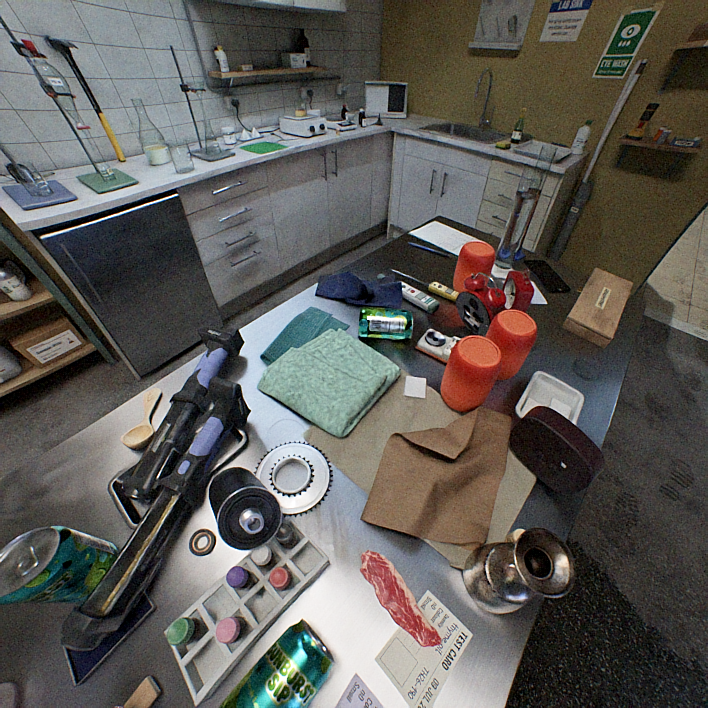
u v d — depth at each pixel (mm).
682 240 3135
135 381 1677
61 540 335
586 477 425
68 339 1546
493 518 473
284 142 1739
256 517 358
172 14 1442
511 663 356
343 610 389
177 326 1678
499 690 340
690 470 1406
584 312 763
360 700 331
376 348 712
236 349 646
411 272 919
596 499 1311
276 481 506
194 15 1496
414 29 2172
